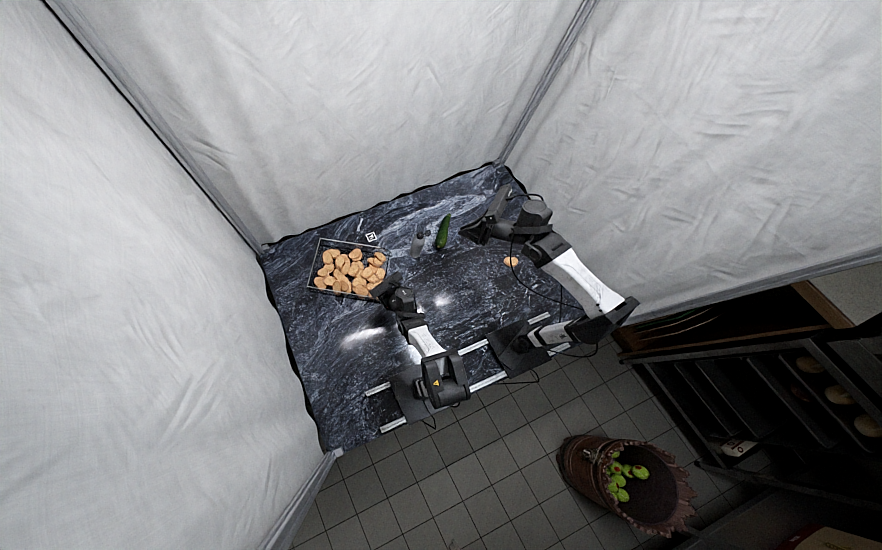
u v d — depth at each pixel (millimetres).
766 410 1327
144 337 364
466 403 1695
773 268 680
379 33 663
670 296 914
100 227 348
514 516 1516
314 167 947
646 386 1705
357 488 1570
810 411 1139
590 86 889
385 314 1124
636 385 1708
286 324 1119
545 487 1555
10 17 346
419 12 657
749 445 1407
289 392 864
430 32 715
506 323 1103
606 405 1677
